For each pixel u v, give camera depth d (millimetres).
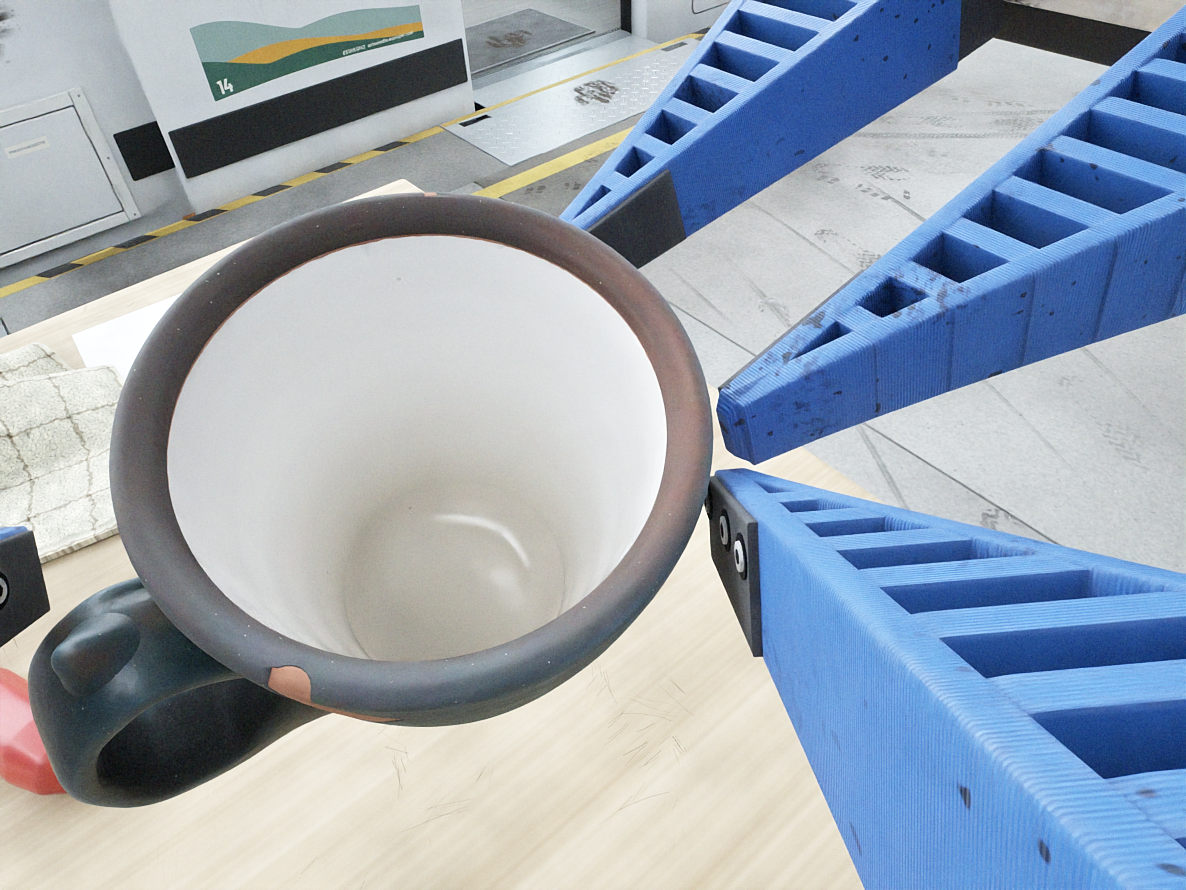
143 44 2004
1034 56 2848
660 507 88
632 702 352
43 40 1949
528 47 3087
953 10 147
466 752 339
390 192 683
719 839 310
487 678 76
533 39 3145
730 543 87
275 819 323
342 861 310
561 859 308
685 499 87
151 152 2233
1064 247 94
